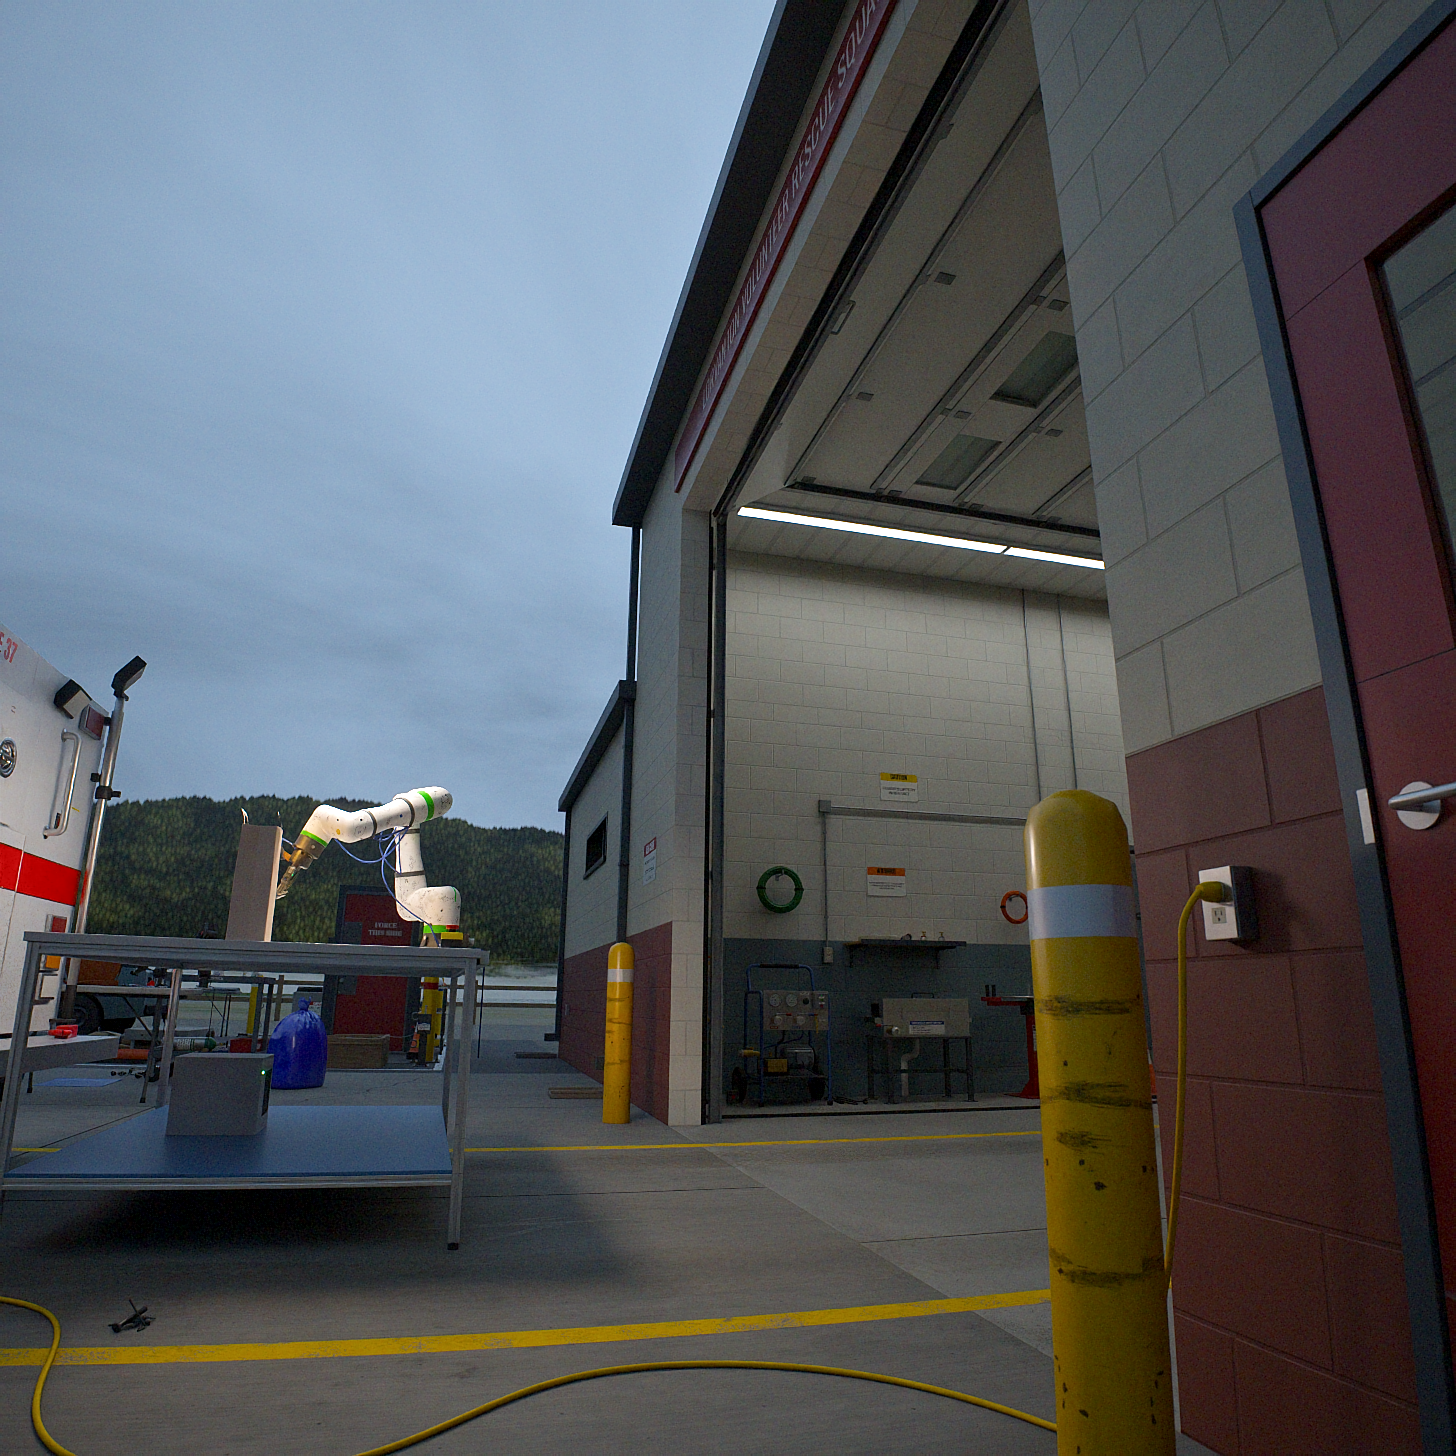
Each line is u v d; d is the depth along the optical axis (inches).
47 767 151.95
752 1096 282.79
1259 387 62.59
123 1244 103.78
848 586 336.74
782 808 308.79
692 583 256.52
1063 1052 56.06
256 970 169.42
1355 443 54.94
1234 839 62.17
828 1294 93.27
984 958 313.89
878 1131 212.62
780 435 232.90
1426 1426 44.89
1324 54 58.01
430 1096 273.02
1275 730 59.51
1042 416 241.41
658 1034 237.72
